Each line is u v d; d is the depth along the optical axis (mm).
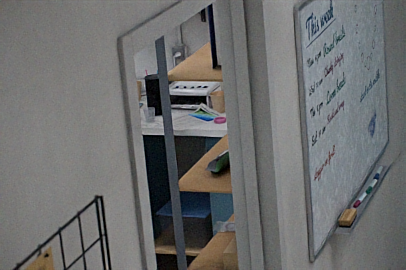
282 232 3718
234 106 3603
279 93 3686
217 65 4221
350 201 4512
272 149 3606
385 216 5185
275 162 3628
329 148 4218
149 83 6126
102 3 2502
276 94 3657
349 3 4426
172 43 6511
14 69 2169
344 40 4373
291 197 3840
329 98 4198
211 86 6247
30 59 2223
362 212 4434
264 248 3724
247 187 3662
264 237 3712
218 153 4558
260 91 3558
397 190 5409
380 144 4992
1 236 2143
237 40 3518
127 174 2646
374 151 4890
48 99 2293
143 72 6629
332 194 4276
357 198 4580
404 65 5474
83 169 2442
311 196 3998
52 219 2323
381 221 5113
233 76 3573
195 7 2969
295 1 3818
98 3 2484
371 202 4922
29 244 2240
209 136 5914
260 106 3574
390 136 5233
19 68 2186
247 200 3676
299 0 3859
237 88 3567
